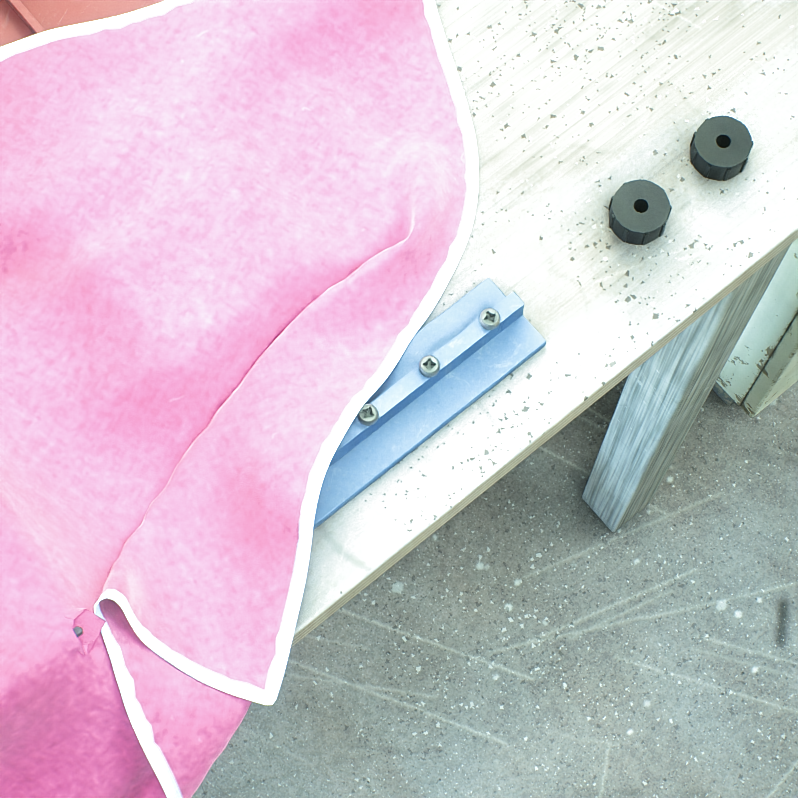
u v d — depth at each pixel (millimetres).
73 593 655
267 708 1562
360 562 708
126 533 705
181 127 751
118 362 717
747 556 1604
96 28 777
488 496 1624
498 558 1605
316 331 726
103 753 672
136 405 716
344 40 776
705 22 786
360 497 716
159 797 698
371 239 739
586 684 1567
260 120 758
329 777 1543
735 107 772
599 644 1579
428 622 1586
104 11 785
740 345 1466
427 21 783
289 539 691
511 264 749
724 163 748
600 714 1558
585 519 1617
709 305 755
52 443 709
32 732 654
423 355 729
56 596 646
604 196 759
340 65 775
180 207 733
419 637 1582
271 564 694
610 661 1574
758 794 1535
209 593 699
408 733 1555
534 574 1600
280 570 693
